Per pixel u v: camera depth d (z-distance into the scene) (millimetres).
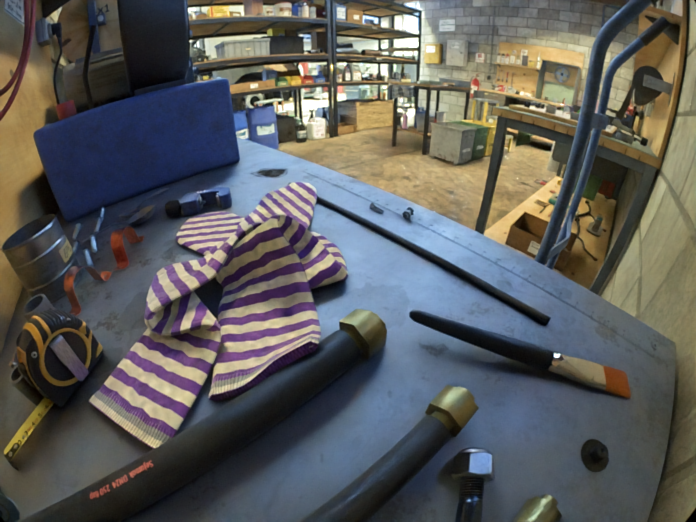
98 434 134
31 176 357
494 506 110
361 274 283
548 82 3811
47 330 136
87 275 283
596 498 95
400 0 8889
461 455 126
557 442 133
